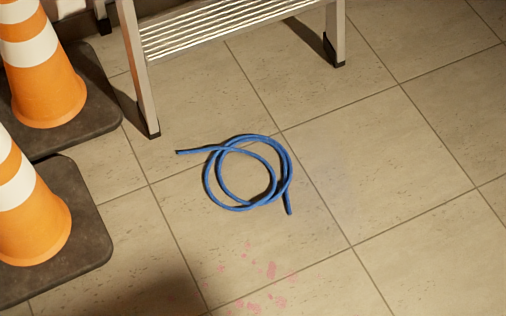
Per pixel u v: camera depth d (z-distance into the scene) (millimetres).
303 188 1419
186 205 1396
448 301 1288
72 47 1592
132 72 1377
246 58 1604
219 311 1276
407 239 1357
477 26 1667
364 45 1629
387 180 1430
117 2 1250
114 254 1336
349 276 1315
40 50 1324
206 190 1415
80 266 1298
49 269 1294
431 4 1705
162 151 1465
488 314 1273
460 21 1675
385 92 1554
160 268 1322
